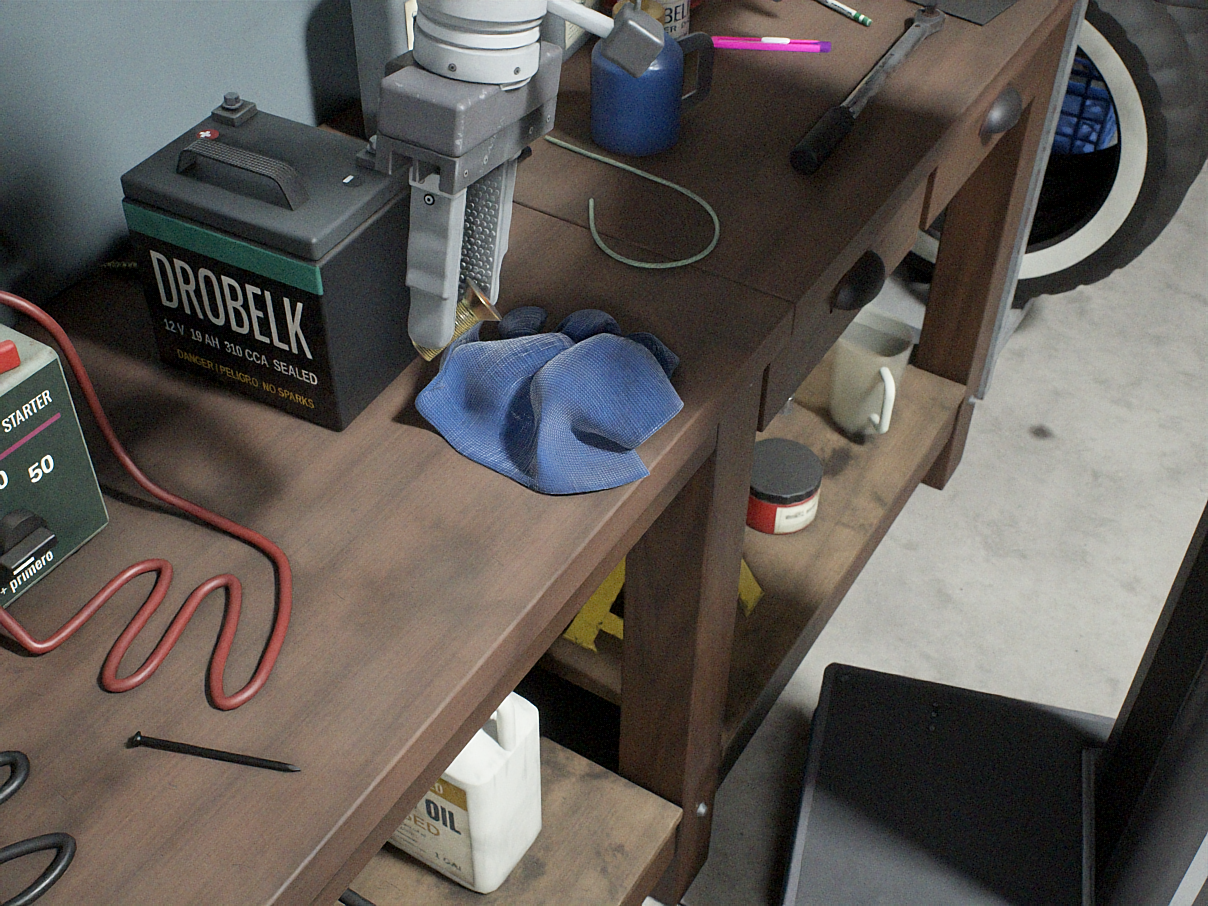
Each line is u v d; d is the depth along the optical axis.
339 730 0.855
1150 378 2.538
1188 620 1.310
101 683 0.879
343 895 1.428
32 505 0.887
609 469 1.024
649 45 0.694
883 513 1.963
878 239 1.437
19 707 0.864
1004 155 1.909
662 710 1.516
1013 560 2.204
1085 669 2.048
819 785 1.605
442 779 1.401
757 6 1.586
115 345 1.124
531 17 0.690
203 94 1.241
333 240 0.960
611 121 1.327
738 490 1.341
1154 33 2.108
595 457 1.031
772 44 1.507
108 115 1.157
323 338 0.993
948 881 1.519
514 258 1.220
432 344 0.785
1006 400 2.487
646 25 0.694
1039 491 2.319
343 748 0.846
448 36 0.690
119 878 0.781
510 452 1.035
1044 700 2.005
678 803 1.607
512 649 0.930
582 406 1.011
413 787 0.949
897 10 1.584
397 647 0.903
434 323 0.778
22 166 1.101
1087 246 2.339
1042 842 1.556
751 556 1.890
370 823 0.841
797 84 1.455
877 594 2.148
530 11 0.688
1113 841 1.452
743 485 1.349
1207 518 1.309
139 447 1.037
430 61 0.702
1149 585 2.170
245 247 0.973
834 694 1.700
